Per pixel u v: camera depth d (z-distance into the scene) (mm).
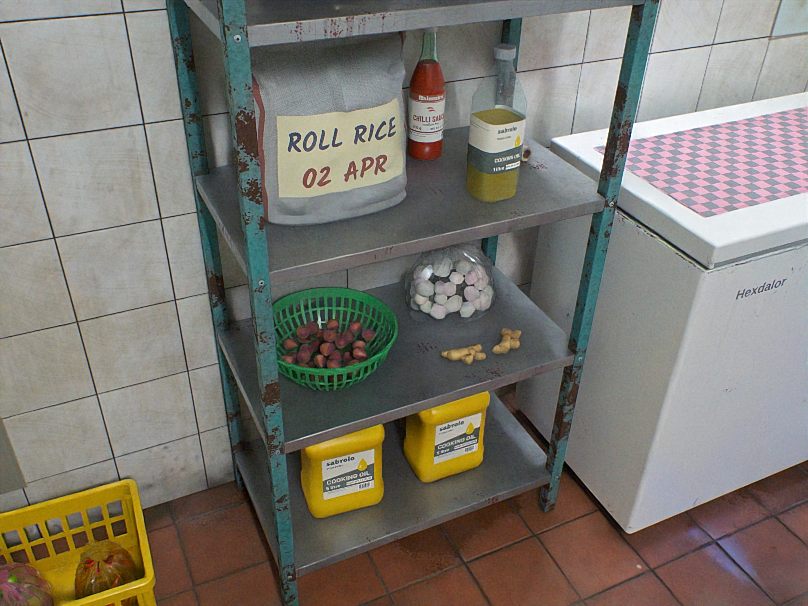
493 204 1432
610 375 1786
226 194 1437
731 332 1586
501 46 1316
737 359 1653
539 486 1906
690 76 1978
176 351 1745
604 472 1902
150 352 1716
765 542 1927
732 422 1795
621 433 1799
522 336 1732
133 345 1687
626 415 1765
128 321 1650
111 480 1862
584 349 1684
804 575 1852
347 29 1065
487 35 1658
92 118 1397
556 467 1889
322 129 1260
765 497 2047
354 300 1830
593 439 1913
